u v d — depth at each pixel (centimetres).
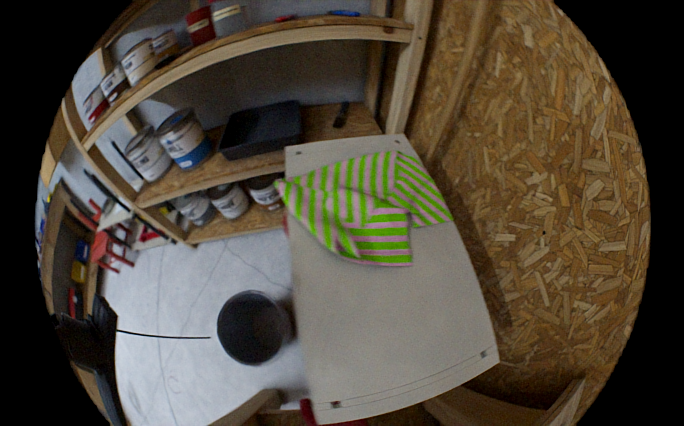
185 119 45.0
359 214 31.4
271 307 84.8
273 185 82.6
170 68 23.3
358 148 40.6
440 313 24.6
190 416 49.4
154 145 49.1
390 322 24.3
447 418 28.1
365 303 25.6
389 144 41.5
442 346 22.2
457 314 24.3
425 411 59.7
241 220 94.3
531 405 14.9
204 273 91.7
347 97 76.8
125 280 83.7
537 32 7.8
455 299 25.4
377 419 41.5
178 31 28.5
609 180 7.4
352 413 18.1
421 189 34.9
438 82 38.7
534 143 20.0
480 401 25.0
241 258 96.8
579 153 12.0
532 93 16.5
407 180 35.6
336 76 66.9
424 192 34.6
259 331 79.0
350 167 36.4
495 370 30.6
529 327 23.4
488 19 15.1
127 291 80.1
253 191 81.3
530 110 18.4
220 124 72.7
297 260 28.6
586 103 7.2
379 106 81.6
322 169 35.5
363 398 19.2
